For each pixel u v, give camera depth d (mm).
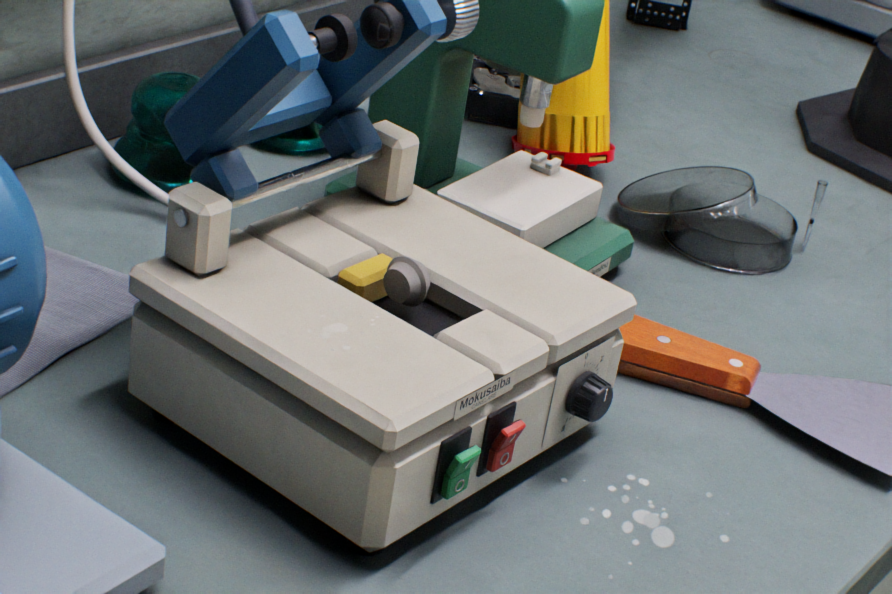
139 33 1134
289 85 768
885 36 1319
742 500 864
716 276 1087
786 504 867
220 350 790
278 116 841
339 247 857
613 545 814
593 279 868
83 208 1040
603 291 857
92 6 1088
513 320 821
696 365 941
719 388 940
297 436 763
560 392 833
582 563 797
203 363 793
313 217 883
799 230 1169
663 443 901
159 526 775
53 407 847
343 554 777
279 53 753
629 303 856
